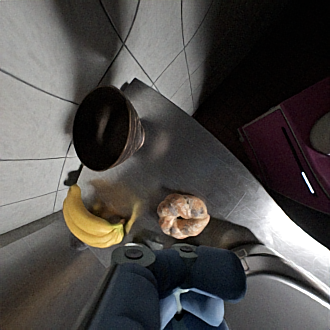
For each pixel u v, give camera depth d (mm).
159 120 187
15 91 118
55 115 164
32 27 105
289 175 414
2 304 199
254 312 115
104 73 179
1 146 140
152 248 238
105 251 305
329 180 290
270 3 425
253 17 391
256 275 107
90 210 288
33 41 108
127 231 253
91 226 174
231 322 128
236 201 168
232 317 126
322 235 759
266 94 732
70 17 112
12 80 113
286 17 651
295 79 666
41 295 216
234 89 811
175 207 174
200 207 171
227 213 175
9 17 99
